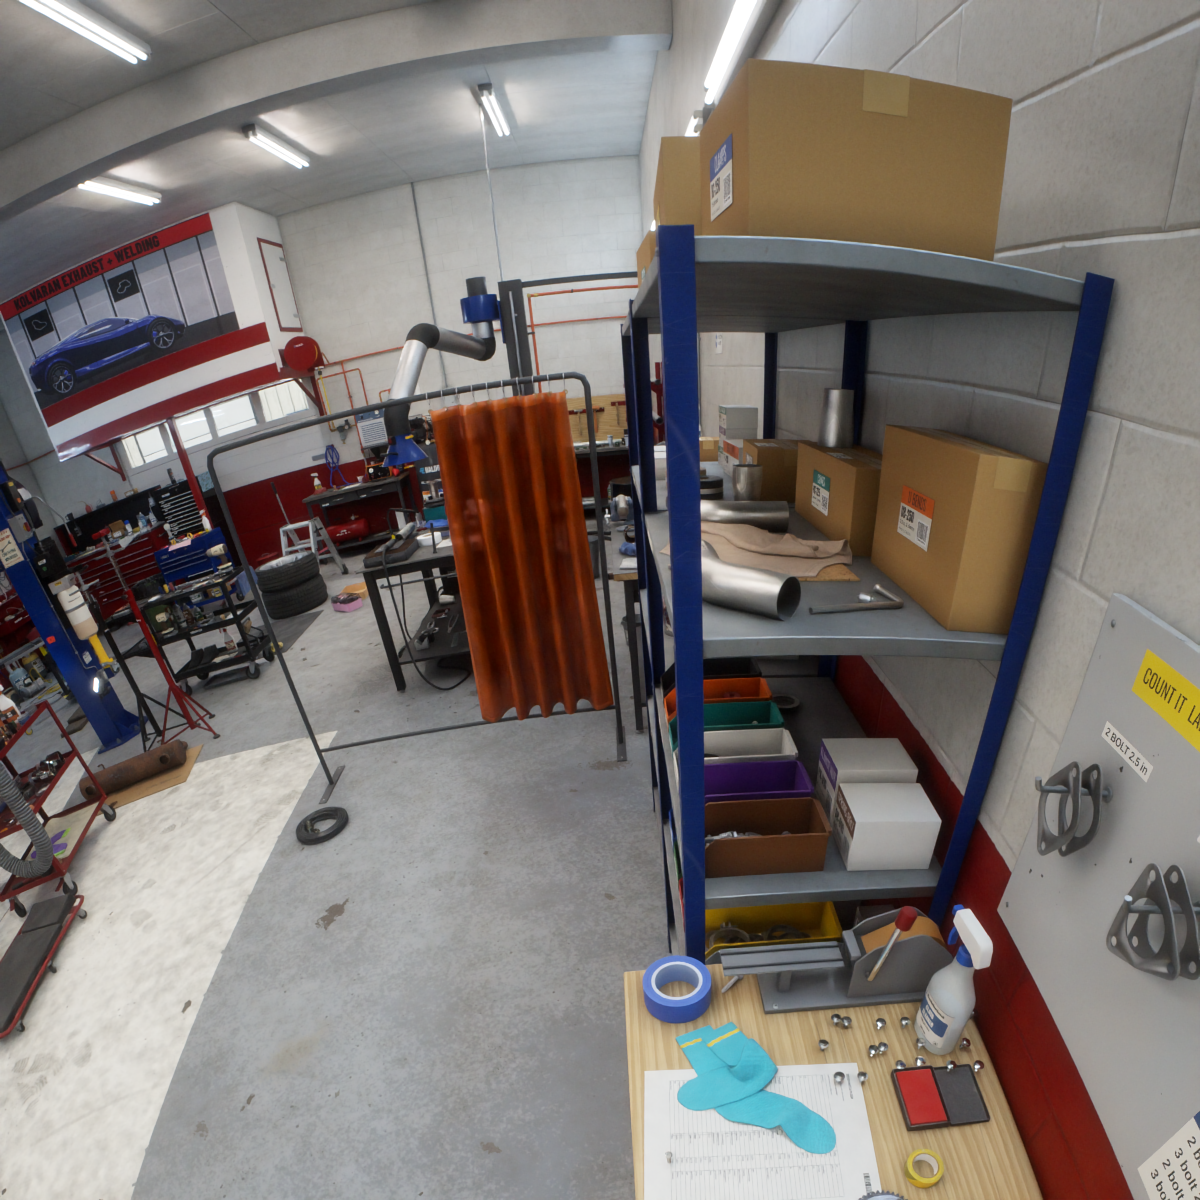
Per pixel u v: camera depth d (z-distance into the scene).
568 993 2.399
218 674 4.809
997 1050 1.070
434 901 2.739
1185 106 0.232
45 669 6.111
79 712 4.764
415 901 2.748
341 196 3.877
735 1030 1.138
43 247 2.648
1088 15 0.241
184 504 6.028
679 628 0.759
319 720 3.967
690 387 0.529
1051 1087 0.907
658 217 0.666
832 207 0.401
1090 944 0.751
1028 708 0.827
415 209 4.177
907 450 0.774
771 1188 0.972
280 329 4.566
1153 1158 0.658
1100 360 0.480
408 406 3.021
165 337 4.114
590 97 2.724
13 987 2.478
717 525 1.098
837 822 1.204
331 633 5.128
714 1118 1.044
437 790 3.270
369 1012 2.393
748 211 0.405
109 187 2.187
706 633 0.789
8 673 5.737
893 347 0.903
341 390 5.687
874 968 1.074
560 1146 2.042
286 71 1.569
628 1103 2.122
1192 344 0.366
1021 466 0.614
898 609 0.851
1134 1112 0.691
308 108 2.171
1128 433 0.489
